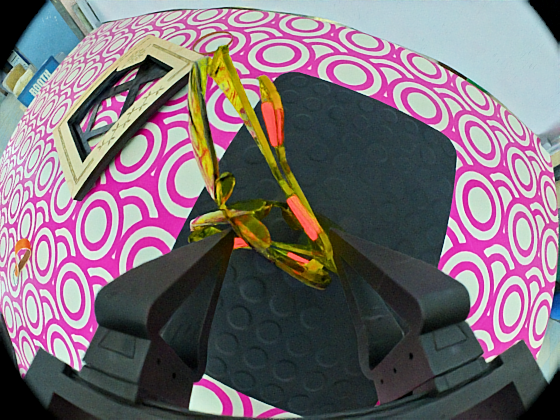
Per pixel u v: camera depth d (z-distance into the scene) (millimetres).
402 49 268
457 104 237
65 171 199
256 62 255
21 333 146
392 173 204
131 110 215
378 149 211
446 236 188
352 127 219
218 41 276
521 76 178
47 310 165
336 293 175
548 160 215
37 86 700
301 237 189
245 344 164
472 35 188
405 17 220
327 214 194
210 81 248
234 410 146
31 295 169
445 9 175
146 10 339
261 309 173
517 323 151
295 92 233
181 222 198
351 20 270
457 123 227
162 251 190
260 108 227
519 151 217
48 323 160
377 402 145
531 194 197
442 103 236
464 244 185
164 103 232
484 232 187
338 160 208
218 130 225
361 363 74
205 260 78
